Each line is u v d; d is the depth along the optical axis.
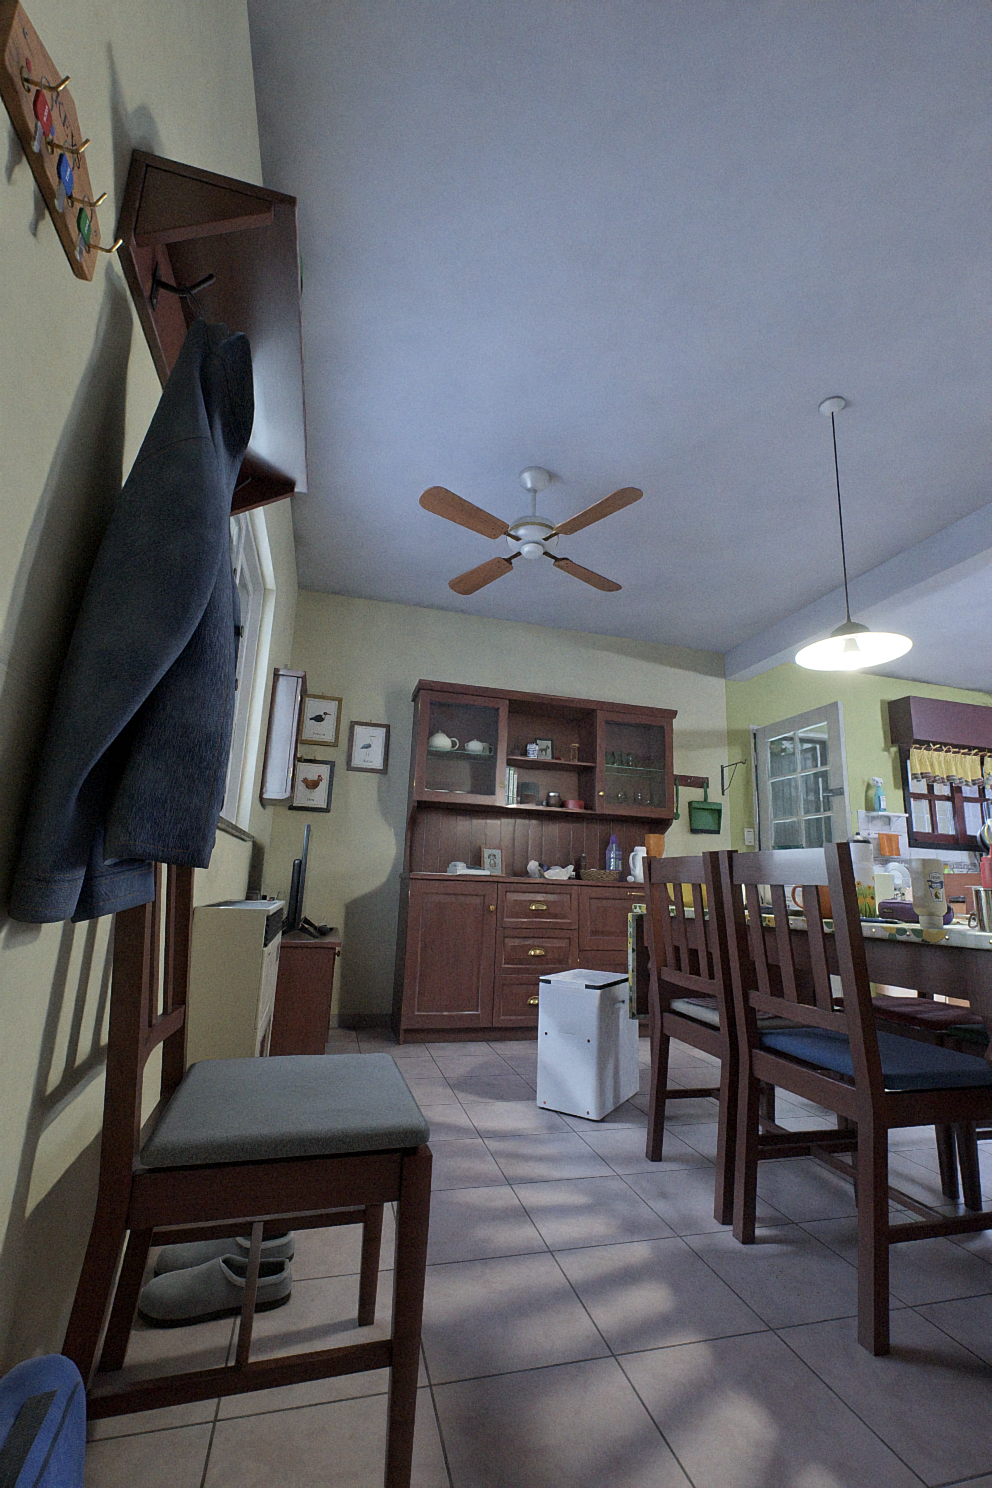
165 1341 1.108
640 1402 1.017
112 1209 0.781
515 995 3.356
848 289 1.856
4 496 0.578
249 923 1.626
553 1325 1.188
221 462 0.824
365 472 2.775
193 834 0.688
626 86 1.407
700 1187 1.768
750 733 4.620
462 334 2.059
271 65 1.395
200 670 0.729
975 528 2.870
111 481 0.823
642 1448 0.933
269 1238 1.386
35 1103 0.767
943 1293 1.332
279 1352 1.093
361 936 3.639
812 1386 1.064
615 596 3.854
